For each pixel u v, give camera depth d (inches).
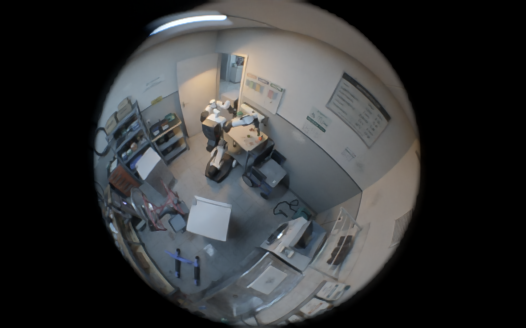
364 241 22.27
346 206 56.13
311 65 36.97
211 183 91.34
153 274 25.09
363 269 11.05
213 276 50.50
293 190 96.99
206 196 84.75
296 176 85.59
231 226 76.55
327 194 71.72
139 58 17.84
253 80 62.95
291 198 96.97
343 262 23.27
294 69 43.78
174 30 13.55
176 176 86.99
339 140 48.85
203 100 93.21
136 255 24.17
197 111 97.04
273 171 81.59
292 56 39.35
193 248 60.11
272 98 62.70
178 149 95.18
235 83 201.51
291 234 50.25
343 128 44.16
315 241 45.91
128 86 26.32
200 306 14.35
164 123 65.35
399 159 22.78
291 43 34.14
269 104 66.70
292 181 91.82
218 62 73.24
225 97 105.41
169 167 89.37
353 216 42.37
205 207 50.24
